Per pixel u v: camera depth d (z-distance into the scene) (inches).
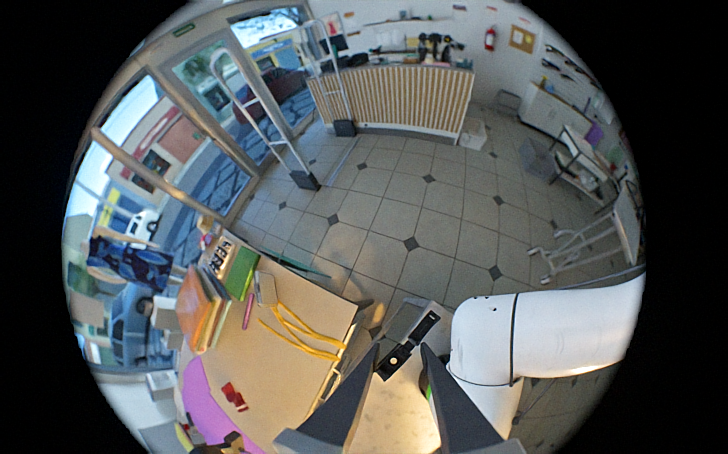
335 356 12.49
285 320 14.86
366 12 37.59
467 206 47.73
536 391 17.81
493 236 41.68
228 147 58.77
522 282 33.79
